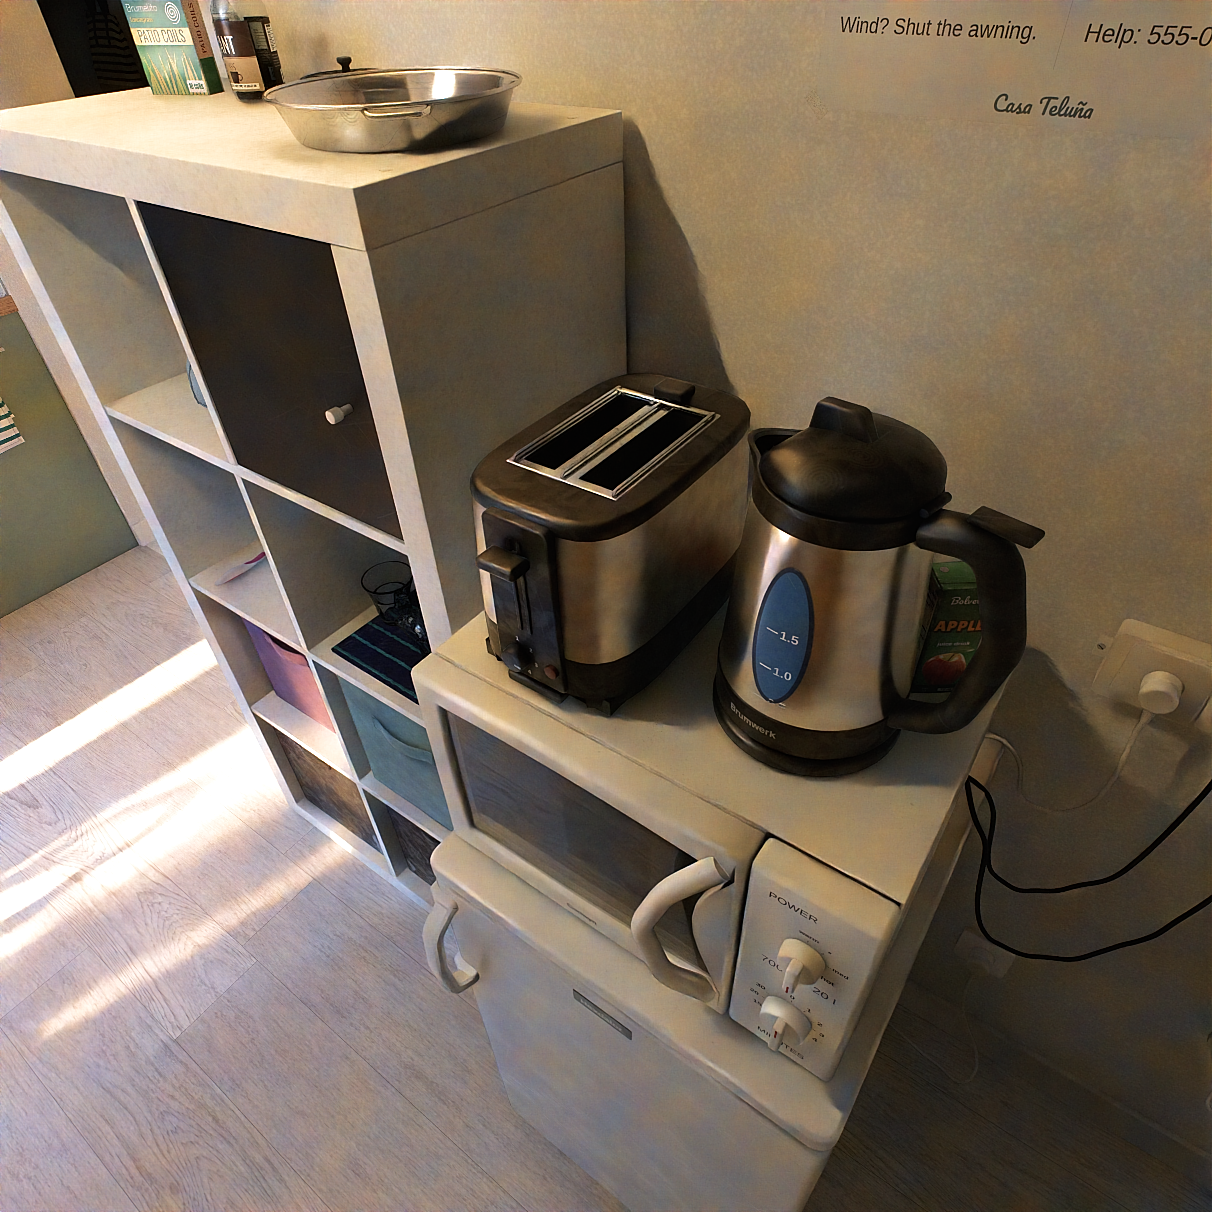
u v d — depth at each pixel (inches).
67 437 100.45
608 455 24.89
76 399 99.36
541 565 23.01
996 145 28.19
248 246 30.91
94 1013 63.39
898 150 30.07
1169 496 31.13
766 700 23.37
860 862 22.38
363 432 33.38
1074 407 31.38
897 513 19.06
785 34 30.16
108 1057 60.82
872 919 21.14
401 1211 52.80
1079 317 29.59
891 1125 55.56
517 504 23.04
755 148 33.12
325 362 32.18
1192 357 28.22
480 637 30.13
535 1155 54.95
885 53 28.55
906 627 21.62
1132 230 27.25
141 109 39.83
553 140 32.01
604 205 36.08
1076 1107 55.60
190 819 77.19
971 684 20.62
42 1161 55.73
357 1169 54.70
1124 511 32.42
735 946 26.08
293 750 68.86
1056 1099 56.42
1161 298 27.81
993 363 32.26
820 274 34.42
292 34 44.51
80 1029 62.48
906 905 23.59
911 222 31.18
